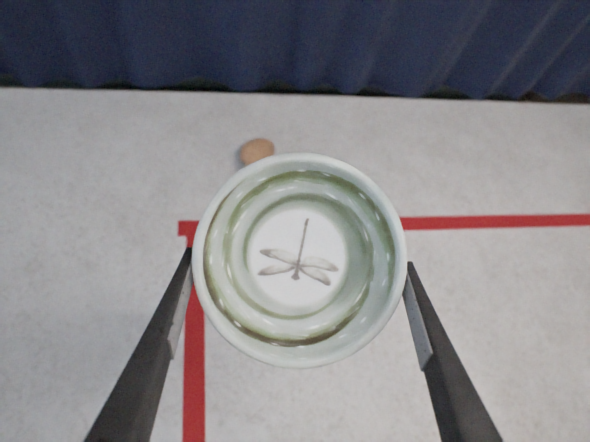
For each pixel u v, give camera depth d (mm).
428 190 639
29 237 501
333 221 192
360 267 192
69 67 617
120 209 540
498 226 624
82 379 430
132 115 625
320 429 441
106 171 566
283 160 176
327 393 462
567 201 674
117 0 536
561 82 777
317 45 636
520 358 519
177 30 595
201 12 584
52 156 565
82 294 476
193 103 657
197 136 623
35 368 429
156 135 612
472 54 713
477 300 553
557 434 477
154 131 615
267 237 189
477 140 716
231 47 621
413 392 477
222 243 183
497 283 571
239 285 186
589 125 789
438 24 622
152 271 503
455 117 738
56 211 524
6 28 538
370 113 708
